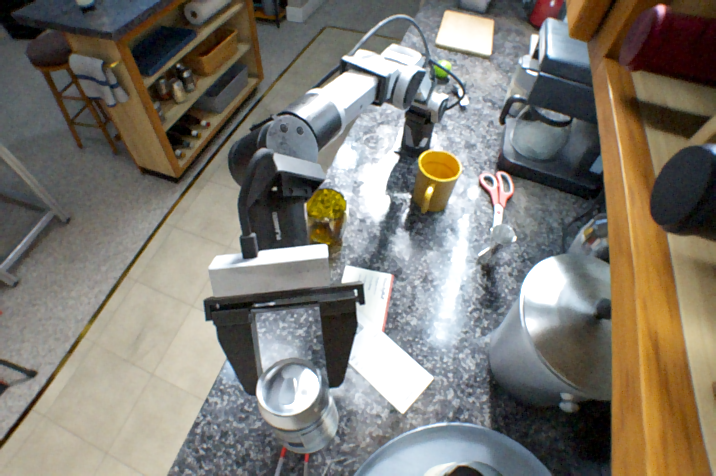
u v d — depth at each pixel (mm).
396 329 633
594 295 452
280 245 329
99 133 2261
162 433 1313
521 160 809
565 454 517
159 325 1557
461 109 971
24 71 2706
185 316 1586
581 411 553
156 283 1670
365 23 3087
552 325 433
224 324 334
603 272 476
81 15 1310
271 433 535
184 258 1749
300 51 2792
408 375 588
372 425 545
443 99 725
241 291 281
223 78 2396
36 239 1791
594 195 814
